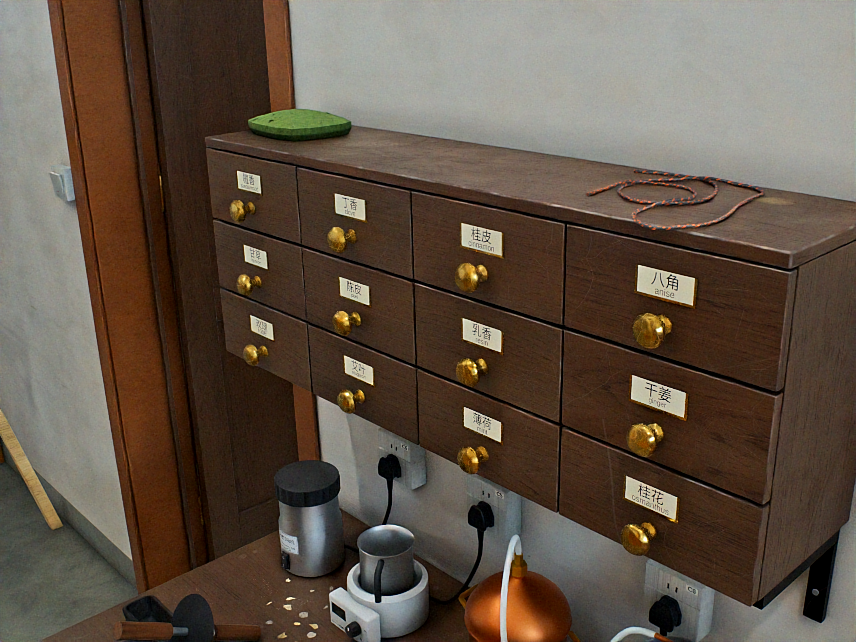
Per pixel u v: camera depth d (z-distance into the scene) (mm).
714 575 913
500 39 1238
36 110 2526
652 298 886
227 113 2575
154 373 2652
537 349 1017
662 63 1067
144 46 2407
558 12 1157
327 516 1597
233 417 2836
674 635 1274
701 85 1037
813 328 834
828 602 1080
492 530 1458
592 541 1348
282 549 1634
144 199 2490
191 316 2639
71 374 2844
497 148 1267
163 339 2630
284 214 1322
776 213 894
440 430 1181
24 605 2833
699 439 887
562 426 1027
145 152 2474
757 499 854
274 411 2937
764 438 833
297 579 1619
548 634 1203
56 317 2817
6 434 3037
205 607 1367
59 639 1474
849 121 925
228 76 2549
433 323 1138
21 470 3102
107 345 2537
